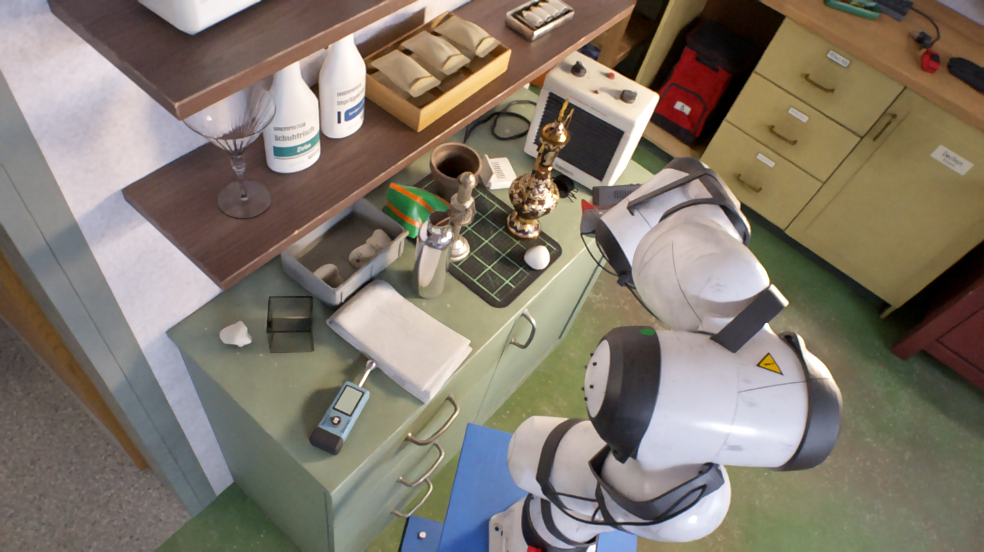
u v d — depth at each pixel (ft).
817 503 7.315
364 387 4.045
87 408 5.792
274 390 3.938
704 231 2.083
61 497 6.064
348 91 3.251
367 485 4.414
